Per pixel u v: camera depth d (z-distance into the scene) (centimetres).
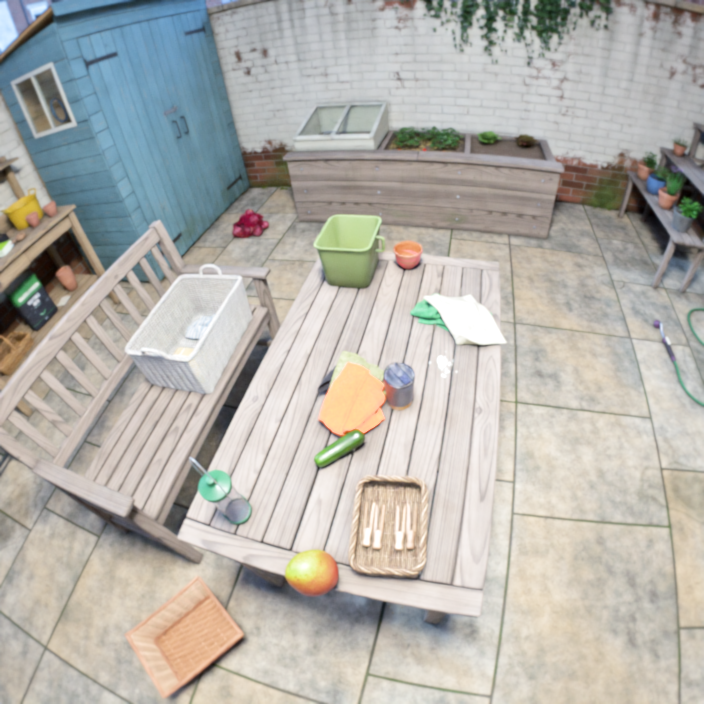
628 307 233.9
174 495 137.3
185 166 303.7
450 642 124.9
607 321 227.2
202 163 324.7
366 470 101.9
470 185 280.2
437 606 76.6
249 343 183.0
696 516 138.6
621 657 108.5
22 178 233.0
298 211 336.6
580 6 210.3
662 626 112.1
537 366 209.7
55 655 122.8
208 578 149.3
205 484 83.0
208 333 153.8
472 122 309.0
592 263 268.8
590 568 134.9
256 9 272.4
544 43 243.1
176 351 179.4
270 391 124.4
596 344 215.5
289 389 122.7
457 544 88.0
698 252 214.7
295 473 103.0
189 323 193.2
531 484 164.8
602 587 128.6
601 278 256.2
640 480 156.3
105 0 172.1
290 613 138.0
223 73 322.4
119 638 130.2
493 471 97.4
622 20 209.5
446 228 313.0
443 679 115.8
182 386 162.4
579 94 263.0
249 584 147.0
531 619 126.0
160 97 255.9
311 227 334.6
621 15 207.1
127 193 249.4
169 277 187.9
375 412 111.8
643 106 250.1
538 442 178.5
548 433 181.0
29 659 119.6
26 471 190.0
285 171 391.0
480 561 82.3
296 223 342.6
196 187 323.7
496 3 227.2
